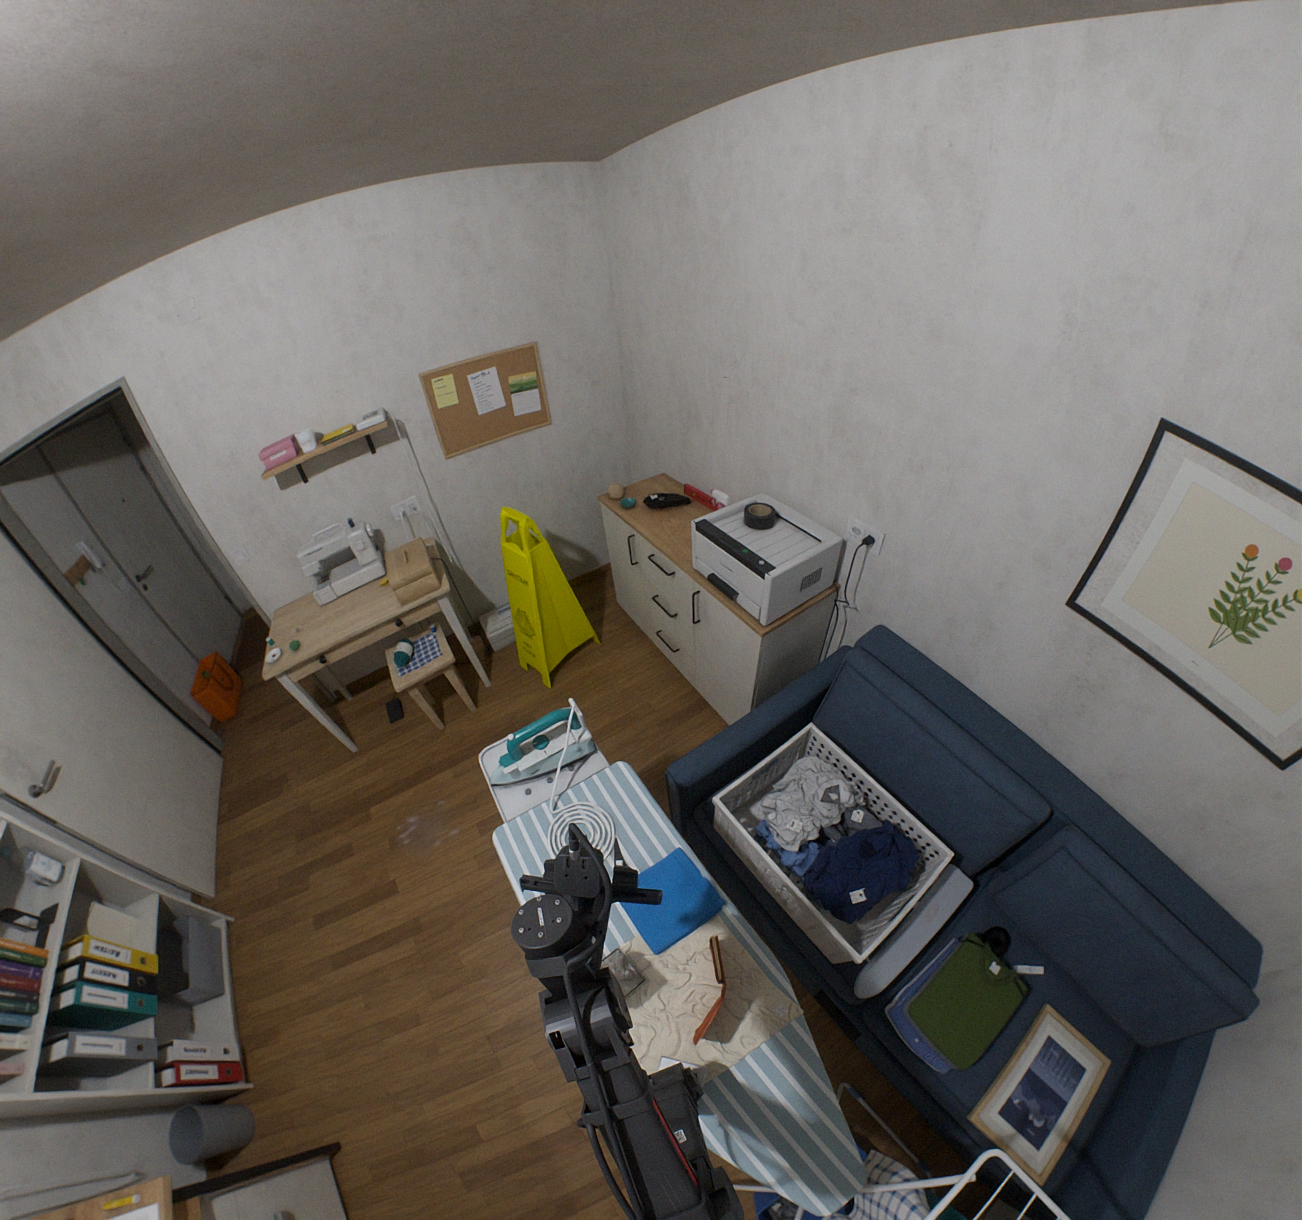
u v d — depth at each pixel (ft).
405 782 6.103
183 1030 2.371
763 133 2.838
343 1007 3.459
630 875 1.469
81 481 4.096
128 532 5.393
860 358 3.517
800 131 2.572
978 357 2.598
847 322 3.426
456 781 6.143
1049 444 2.425
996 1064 2.020
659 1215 0.520
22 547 2.575
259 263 3.290
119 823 3.063
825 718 4.573
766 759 3.904
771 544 4.735
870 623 4.932
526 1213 1.943
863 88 1.928
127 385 2.882
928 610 4.104
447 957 4.177
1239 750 1.580
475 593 8.215
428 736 6.773
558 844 2.744
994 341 2.426
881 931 2.702
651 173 4.234
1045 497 2.618
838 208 2.817
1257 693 1.418
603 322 6.614
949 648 4.027
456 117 2.476
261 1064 2.597
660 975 2.089
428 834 5.466
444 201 4.185
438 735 6.789
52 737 2.474
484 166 4.114
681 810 4.582
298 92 1.275
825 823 3.452
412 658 6.168
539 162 4.441
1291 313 0.731
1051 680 3.066
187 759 5.100
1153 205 1.061
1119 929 1.945
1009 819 2.885
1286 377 0.878
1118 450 1.983
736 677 5.611
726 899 2.427
